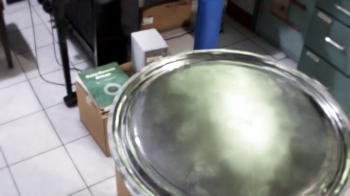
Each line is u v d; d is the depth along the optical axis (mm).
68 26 2773
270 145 853
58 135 2055
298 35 2578
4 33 2285
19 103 2221
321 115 935
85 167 1908
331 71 2055
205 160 813
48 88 2335
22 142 2000
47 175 1853
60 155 1954
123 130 879
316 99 984
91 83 1917
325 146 857
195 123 893
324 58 2070
